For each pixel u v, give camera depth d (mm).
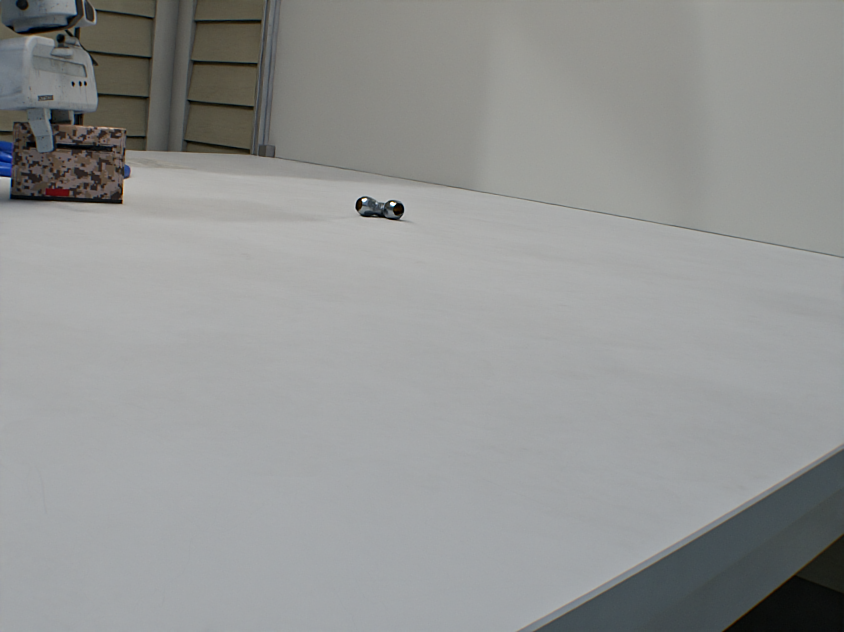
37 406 373
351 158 1985
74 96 1028
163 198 1142
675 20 1435
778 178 1333
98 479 310
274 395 422
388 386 454
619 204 1531
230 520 291
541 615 250
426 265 829
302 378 453
